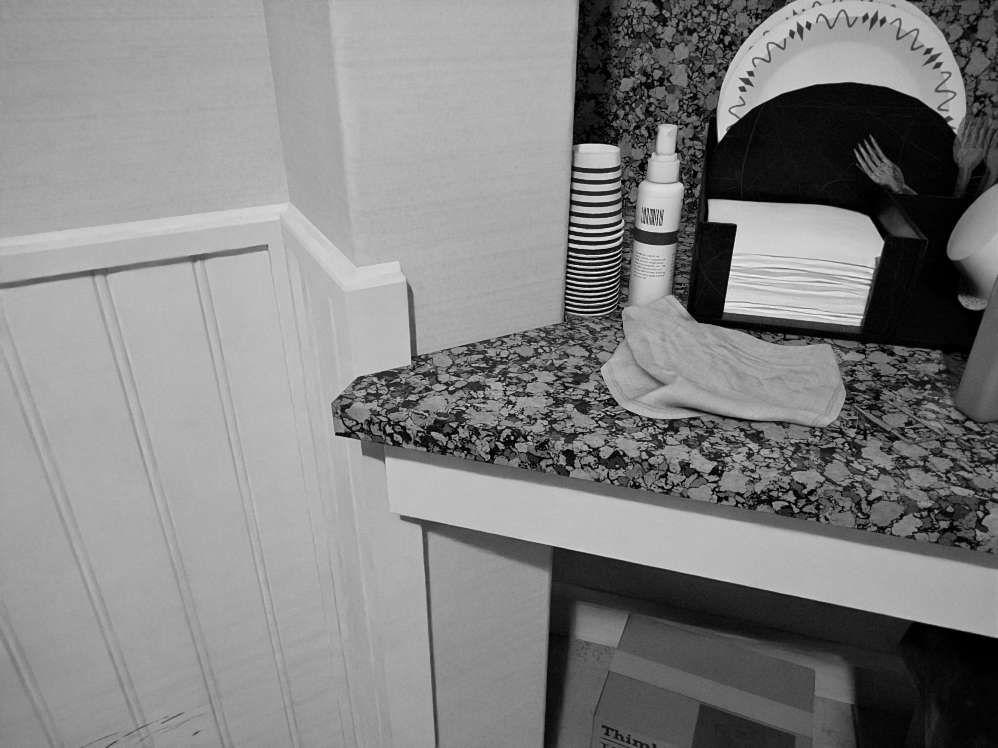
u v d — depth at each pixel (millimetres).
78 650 843
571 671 1433
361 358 597
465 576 789
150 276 709
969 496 466
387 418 555
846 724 1334
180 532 842
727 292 696
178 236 697
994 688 855
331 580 968
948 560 511
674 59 956
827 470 490
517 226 634
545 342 661
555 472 532
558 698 1379
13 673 816
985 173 870
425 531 733
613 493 569
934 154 756
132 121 652
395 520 687
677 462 499
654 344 622
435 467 610
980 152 861
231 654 951
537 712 965
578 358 634
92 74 624
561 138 618
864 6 786
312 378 812
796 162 793
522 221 634
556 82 594
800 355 613
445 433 545
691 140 996
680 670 1256
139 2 618
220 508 853
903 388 590
